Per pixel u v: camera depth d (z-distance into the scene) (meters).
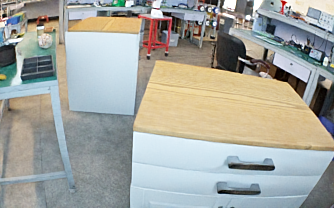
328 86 3.922
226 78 1.090
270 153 0.671
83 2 3.812
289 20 2.264
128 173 1.490
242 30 2.632
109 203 1.239
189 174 0.731
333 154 0.665
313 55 1.997
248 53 4.968
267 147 0.666
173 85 0.937
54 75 0.949
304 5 6.858
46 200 1.144
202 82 1.004
